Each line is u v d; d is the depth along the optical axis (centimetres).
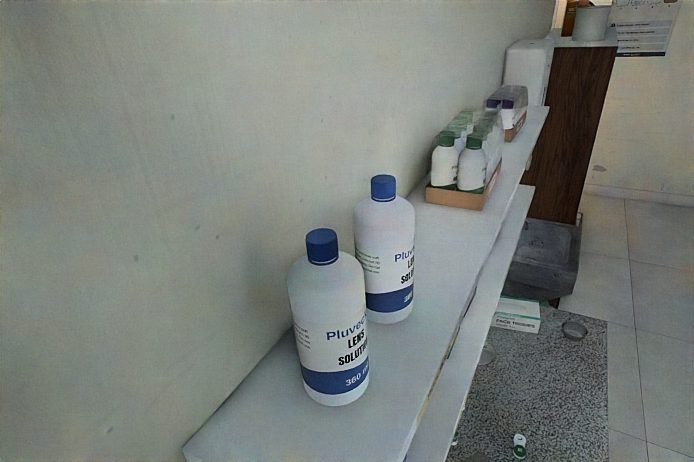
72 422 26.6
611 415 201.3
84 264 25.3
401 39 61.3
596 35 196.6
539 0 191.4
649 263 304.6
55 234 23.5
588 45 187.2
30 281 22.9
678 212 366.2
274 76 37.7
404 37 62.1
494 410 119.7
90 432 27.9
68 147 23.3
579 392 123.2
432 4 69.9
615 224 355.0
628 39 340.2
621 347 237.5
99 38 23.7
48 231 23.2
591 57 184.1
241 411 38.2
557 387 125.2
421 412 37.8
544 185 219.2
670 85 341.9
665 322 252.5
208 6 29.9
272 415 37.6
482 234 62.7
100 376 27.7
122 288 28.0
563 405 119.8
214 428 36.8
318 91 44.5
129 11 24.9
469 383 70.7
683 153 358.9
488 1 104.6
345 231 56.7
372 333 46.0
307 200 46.7
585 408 118.6
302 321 33.4
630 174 384.6
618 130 372.9
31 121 21.5
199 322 35.1
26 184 21.8
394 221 40.6
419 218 68.3
